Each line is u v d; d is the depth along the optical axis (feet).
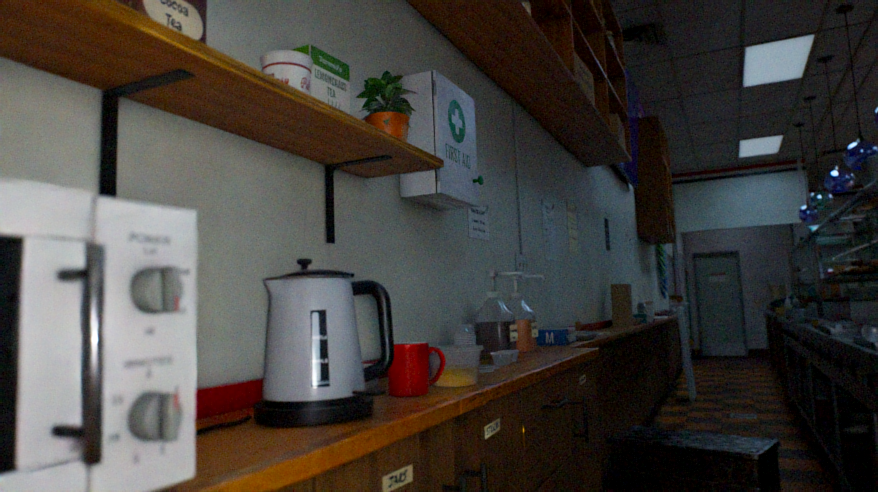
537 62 7.347
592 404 7.002
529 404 4.908
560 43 8.165
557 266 10.135
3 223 1.350
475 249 6.889
